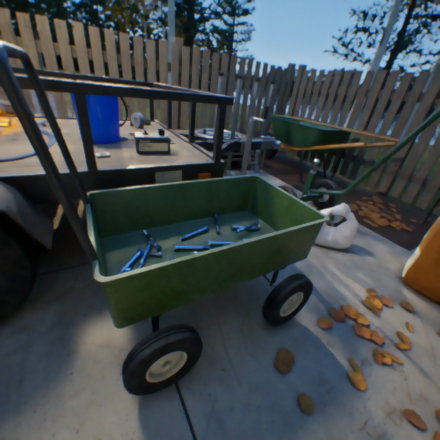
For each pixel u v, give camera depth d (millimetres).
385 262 1457
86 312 926
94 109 1155
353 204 2223
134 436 625
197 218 1112
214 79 2687
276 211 1082
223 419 678
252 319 987
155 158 1133
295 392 761
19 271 775
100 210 859
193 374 774
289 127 2552
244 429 664
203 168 1122
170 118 1732
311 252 1462
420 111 2104
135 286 541
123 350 815
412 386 820
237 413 694
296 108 3296
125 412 667
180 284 622
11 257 741
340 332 978
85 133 804
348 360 876
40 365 746
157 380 681
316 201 2057
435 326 1063
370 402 761
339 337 957
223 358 831
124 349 819
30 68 529
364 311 1092
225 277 715
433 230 1165
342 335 967
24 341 804
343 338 955
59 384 707
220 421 673
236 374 789
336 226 1547
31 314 893
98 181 905
